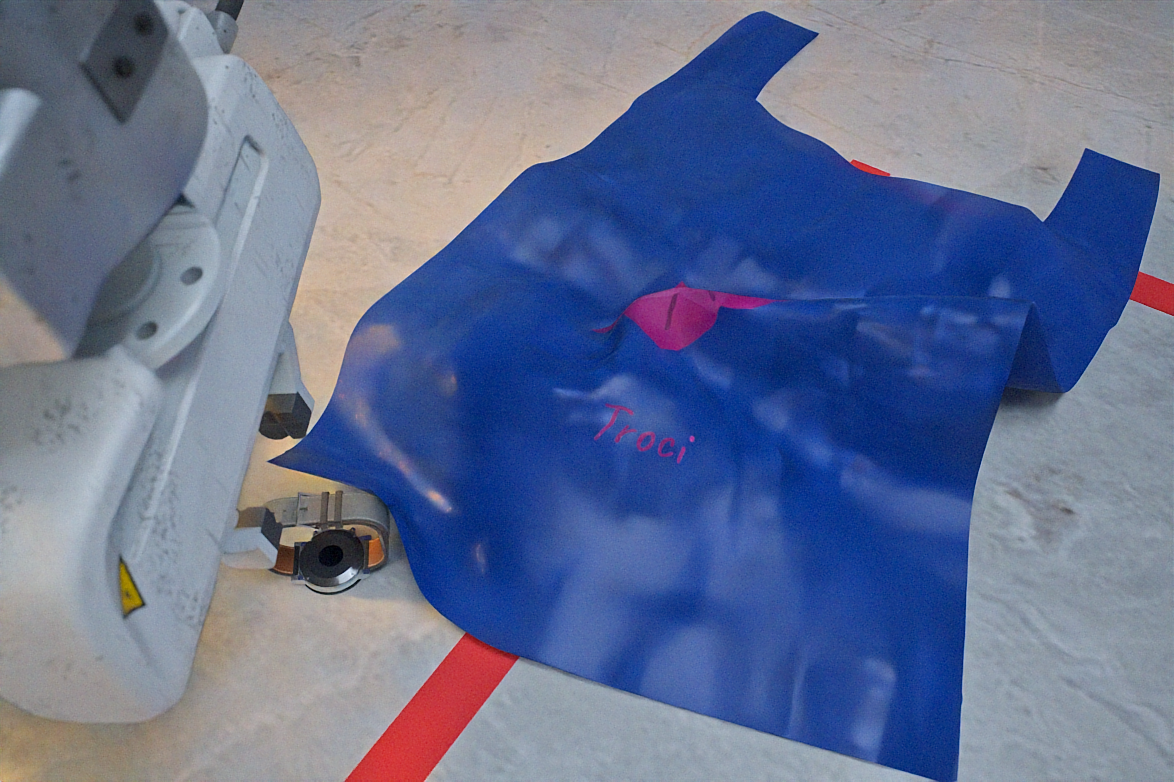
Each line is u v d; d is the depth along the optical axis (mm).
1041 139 600
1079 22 681
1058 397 476
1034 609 407
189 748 369
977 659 393
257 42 657
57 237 187
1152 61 653
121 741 370
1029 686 387
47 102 193
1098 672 391
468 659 391
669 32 669
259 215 326
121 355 251
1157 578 416
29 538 223
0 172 174
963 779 364
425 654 393
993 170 582
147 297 270
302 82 630
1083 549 425
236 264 311
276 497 437
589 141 595
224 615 402
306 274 523
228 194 313
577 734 373
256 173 331
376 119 607
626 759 368
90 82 200
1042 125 609
